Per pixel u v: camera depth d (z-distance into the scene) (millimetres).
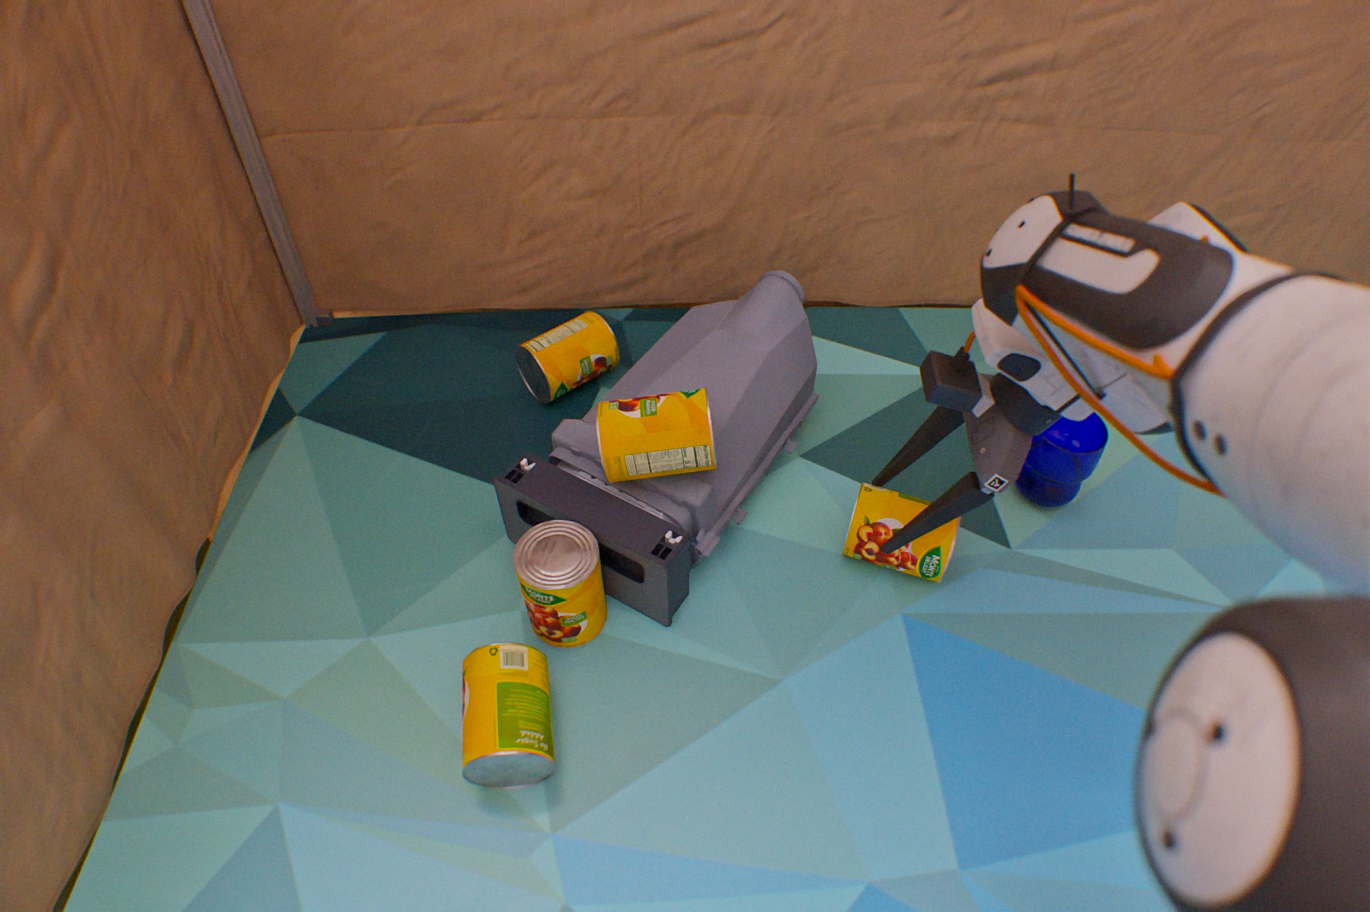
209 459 875
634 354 1052
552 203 999
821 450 940
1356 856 148
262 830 648
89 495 664
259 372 990
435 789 678
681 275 1091
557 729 717
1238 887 168
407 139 925
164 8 755
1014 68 872
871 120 924
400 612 797
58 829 602
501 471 921
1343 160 941
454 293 1101
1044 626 781
